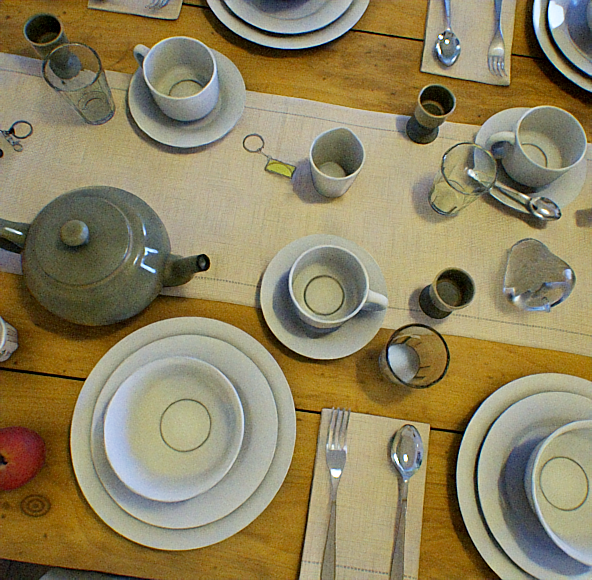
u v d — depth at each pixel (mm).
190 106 602
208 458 522
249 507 524
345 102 681
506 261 633
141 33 692
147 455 517
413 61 703
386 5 725
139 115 638
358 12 691
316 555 528
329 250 557
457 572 538
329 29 685
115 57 680
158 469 512
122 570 523
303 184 645
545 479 545
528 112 604
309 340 578
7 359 571
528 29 727
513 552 521
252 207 634
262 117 667
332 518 533
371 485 551
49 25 627
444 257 630
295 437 541
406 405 581
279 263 597
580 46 708
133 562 525
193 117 626
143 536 510
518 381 569
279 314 584
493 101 693
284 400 553
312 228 630
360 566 530
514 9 724
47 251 499
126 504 513
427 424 573
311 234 628
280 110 671
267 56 693
